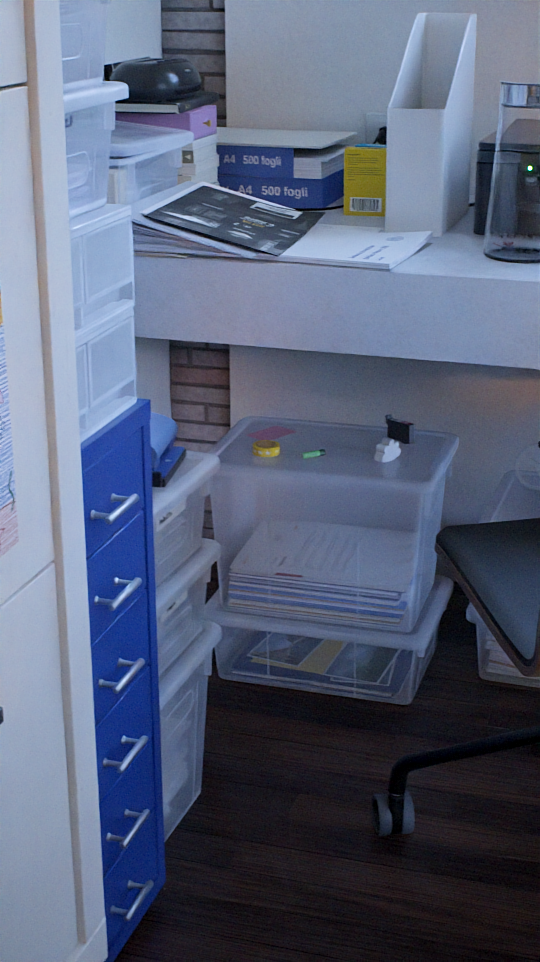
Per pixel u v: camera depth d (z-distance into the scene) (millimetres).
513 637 1666
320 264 2082
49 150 1297
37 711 1412
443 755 1985
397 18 2602
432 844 2064
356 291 2071
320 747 2316
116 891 1779
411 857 2035
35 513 1365
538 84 2019
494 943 1857
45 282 1324
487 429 2802
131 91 2327
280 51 2686
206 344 2943
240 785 2212
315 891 1962
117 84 1560
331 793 2190
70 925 1543
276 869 2010
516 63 2565
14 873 1399
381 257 2083
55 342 1349
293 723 2388
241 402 2942
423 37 2419
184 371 2975
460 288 2023
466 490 2856
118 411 1657
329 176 2545
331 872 2003
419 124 2226
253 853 2046
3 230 1249
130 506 1624
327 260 2076
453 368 2783
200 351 2949
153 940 1866
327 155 2534
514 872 2000
